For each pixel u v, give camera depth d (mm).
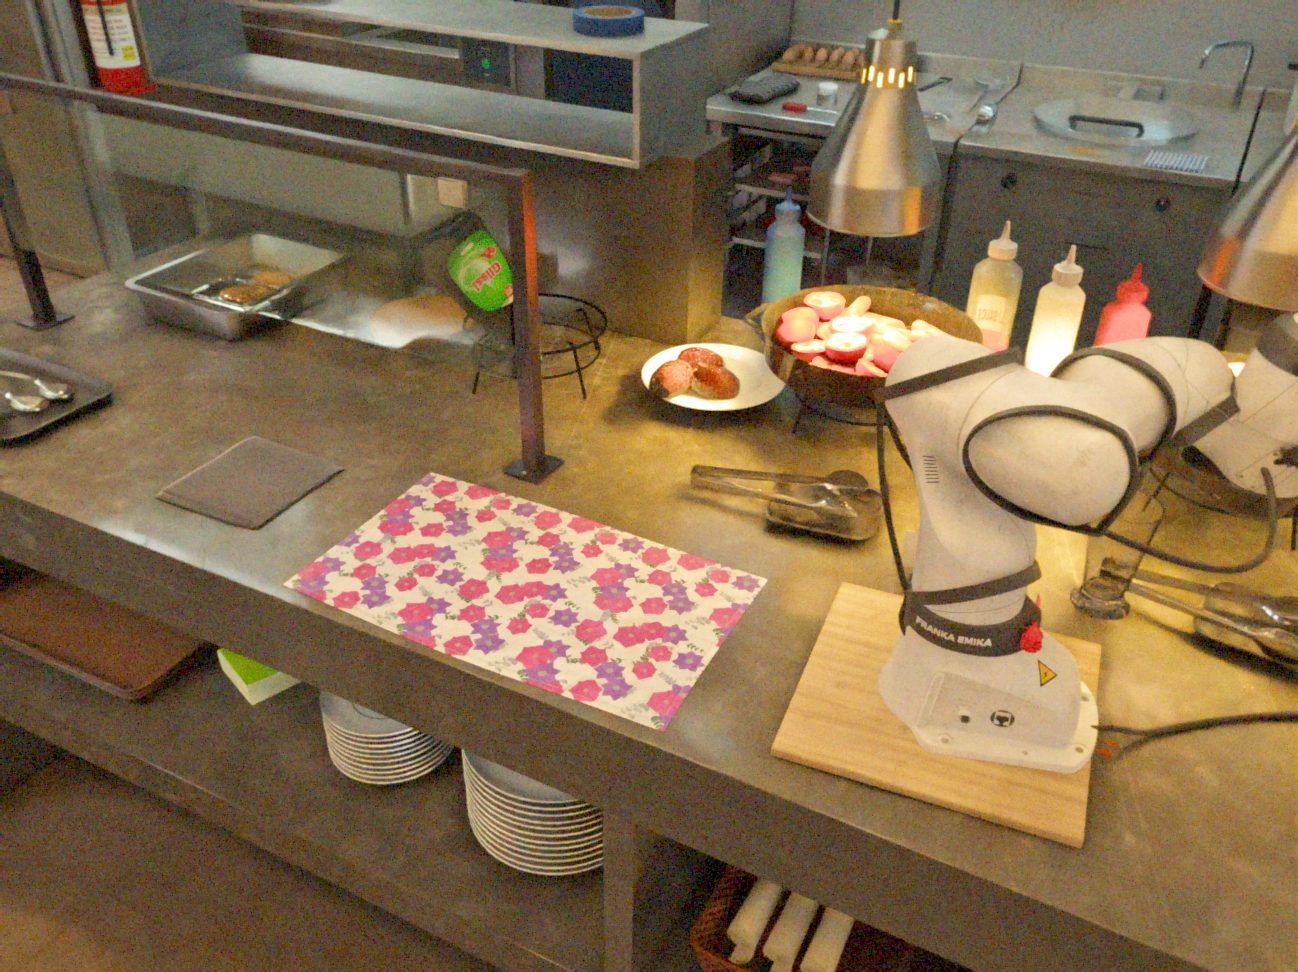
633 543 1459
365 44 4075
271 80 2103
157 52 2108
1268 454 1108
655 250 1885
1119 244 3094
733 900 1545
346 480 1579
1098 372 1023
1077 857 1050
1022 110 3412
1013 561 1058
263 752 1764
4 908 2061
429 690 1300
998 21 3676
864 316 1743
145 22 2071
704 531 1486
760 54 3803
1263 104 3408
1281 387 1080
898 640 1186
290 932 2021
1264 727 1197
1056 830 1060
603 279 1963
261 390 1800
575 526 1490
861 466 1630
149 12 2073
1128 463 940
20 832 2203
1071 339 1733
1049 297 1705
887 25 1431
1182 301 3089
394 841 1622
